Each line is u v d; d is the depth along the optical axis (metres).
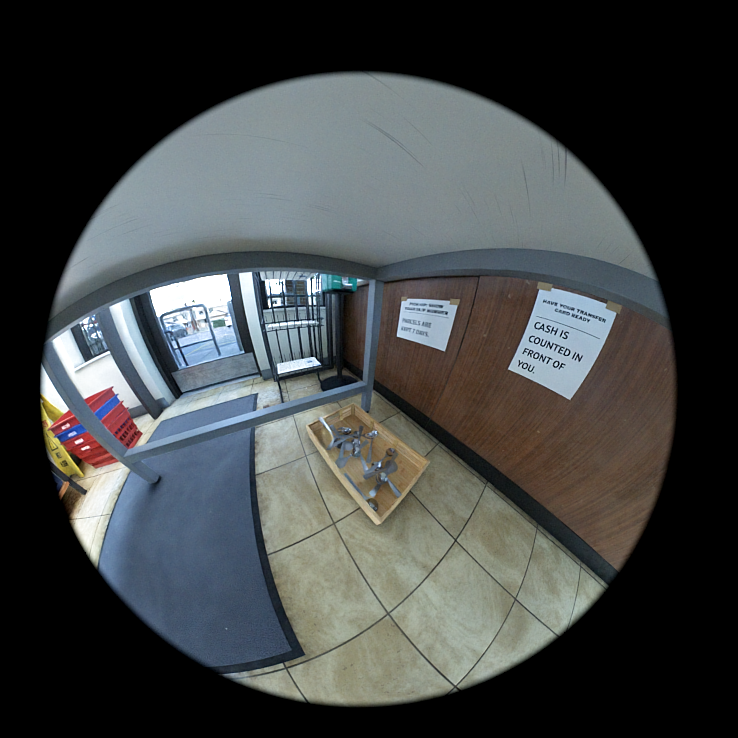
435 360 0.568
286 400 0.886
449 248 0.197
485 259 0.162
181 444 0.293
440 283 0.431
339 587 0.186
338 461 0.525
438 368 0.566
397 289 0.615
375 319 0.525
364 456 0.566
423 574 0.206
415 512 0.370
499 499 0.351
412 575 0.208
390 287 0.647
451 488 0.431
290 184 0.070
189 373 0.801
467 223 0.110
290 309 0.955
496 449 0.396
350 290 0.689
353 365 1.254
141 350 0.413
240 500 0.338
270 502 0.364
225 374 1.018
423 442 0.642
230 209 0.078
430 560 0.236
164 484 0.261
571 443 0.171
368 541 0.298
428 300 0.502
